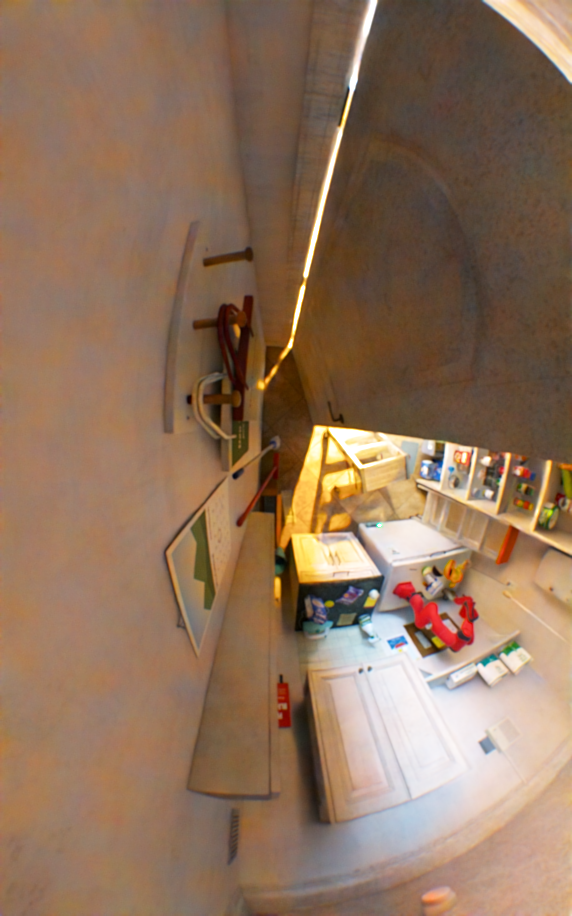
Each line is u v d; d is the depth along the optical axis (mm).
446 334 297
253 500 1073
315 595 1366
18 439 63
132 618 148
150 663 154
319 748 455
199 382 269
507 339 188
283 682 985
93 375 117
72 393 100
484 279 180
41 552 73
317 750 478
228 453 447
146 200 103
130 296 136
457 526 1881
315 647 1275
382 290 413
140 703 114
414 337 384
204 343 356
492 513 1202
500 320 186
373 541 1872
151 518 214
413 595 1380
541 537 779
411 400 478
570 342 109
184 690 208
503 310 175
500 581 1212
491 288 176
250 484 1333
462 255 191
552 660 550
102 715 70
